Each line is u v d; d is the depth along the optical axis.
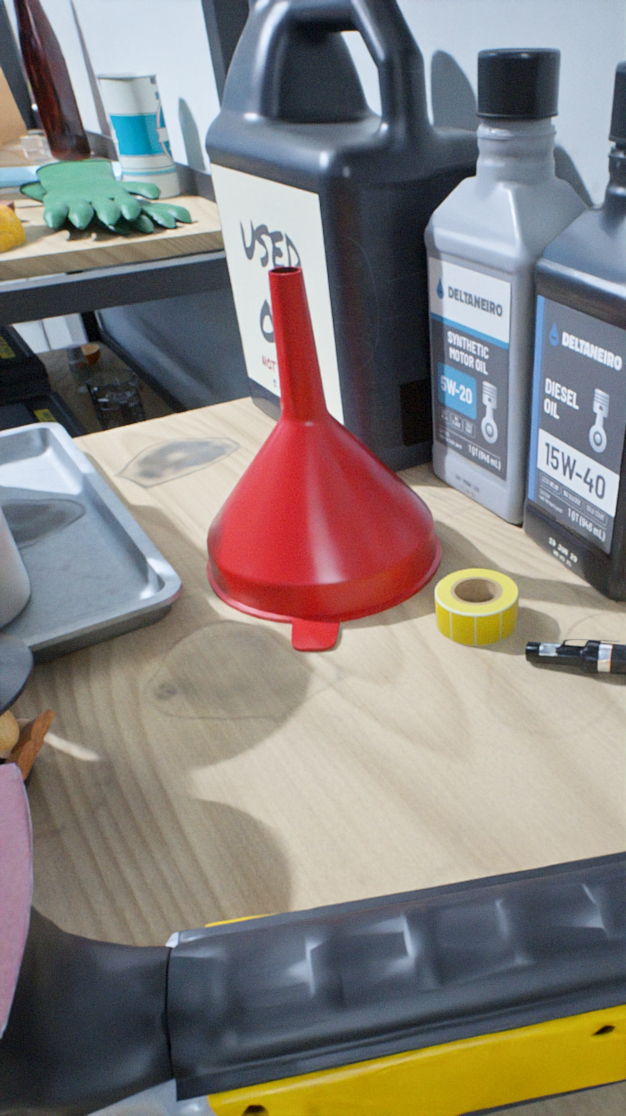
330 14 0.477
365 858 0.338
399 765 0.378
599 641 0.419
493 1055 0.220
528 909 0.233
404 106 0.468
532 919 0.230
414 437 0.596
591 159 0.485
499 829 0.348
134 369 1.707
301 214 0.506
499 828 0.349
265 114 0.535
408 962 0.219
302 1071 0.206
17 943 0.169
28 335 2.680
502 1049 0.219
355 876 0.331
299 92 0.536
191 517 0.563
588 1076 0.244
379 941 0.223
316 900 0.323
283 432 0.450
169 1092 0.202
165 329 1.434
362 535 0.457
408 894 0.248
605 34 0.444
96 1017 0.202
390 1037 0.213
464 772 0.374
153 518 0.563
